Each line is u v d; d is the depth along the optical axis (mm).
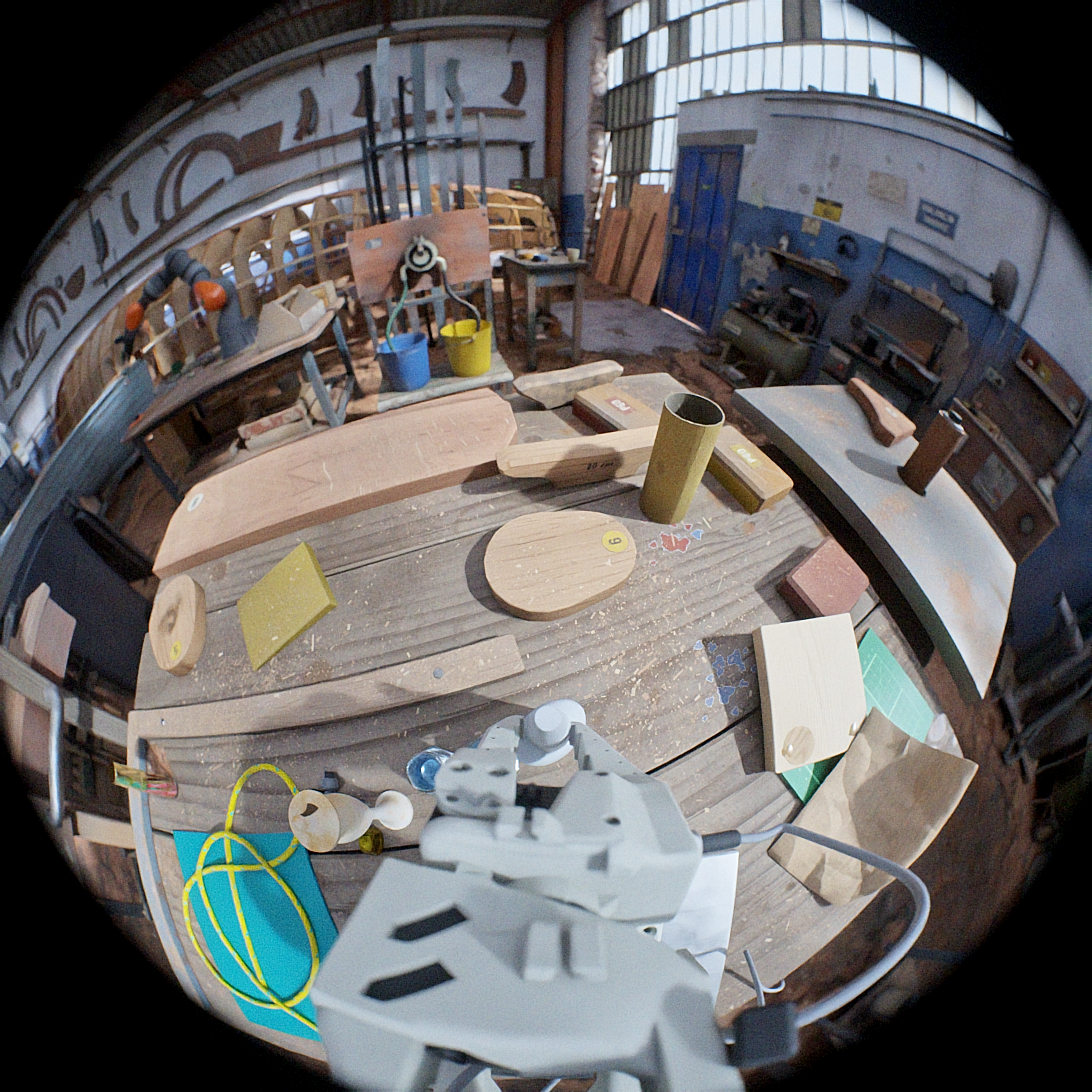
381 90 743
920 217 679
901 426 381
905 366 1100
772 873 125
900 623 272
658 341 2849
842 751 160
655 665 234
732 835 69
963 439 825
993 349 663
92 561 541
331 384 1833
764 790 168
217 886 72
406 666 216
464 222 1232
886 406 423
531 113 3145
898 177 618
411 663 217
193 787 124
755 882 124
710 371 2447
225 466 1366
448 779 66
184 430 1408
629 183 3340
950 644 182
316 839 82
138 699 151
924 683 192
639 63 1632
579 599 247
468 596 269
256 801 140
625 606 266
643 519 323
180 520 286
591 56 1792
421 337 1539
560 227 4967
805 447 350
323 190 3047
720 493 349
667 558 295
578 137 3279
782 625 215
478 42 1621
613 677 229
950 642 182
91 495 1043
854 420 417
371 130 982
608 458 330
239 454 1428
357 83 1631
